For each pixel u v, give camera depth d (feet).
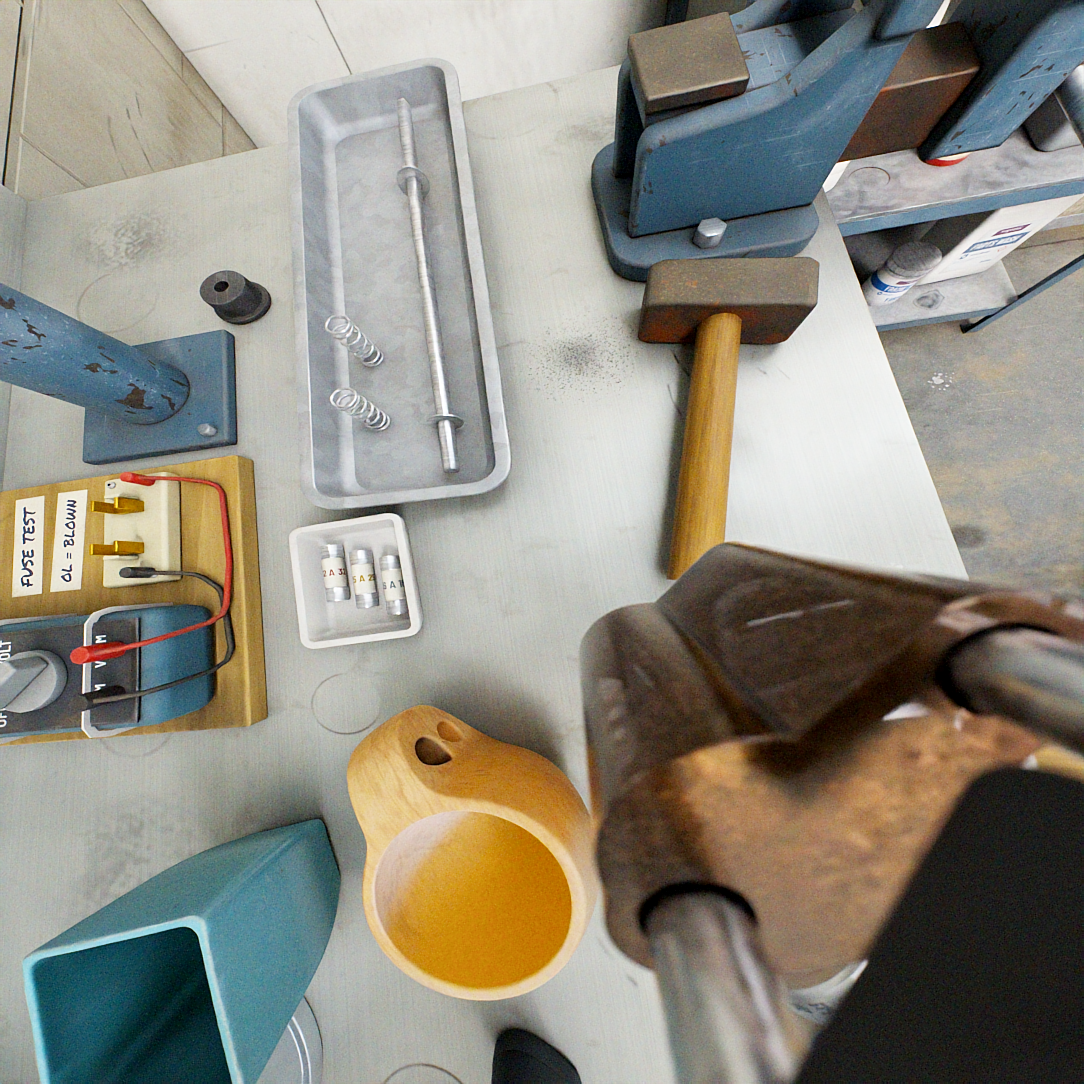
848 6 0.630
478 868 0.648
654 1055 0.647
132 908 0.553
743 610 0.204
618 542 0.793
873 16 0.530
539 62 2.132
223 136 2.134
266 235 1.038
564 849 0.493
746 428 0.800
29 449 1.016
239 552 0.839
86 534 0.893
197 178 1.103
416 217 0.901
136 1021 0.561
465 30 1.980
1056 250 3.668
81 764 0.855
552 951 0.488
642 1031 0.655
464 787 0.534
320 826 0.744
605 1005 0.667
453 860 0.649
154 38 1.813
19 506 0.927
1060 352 3.516
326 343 0.902
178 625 0.732
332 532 0.830
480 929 0.565
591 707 0.205
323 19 1.894
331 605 0.834
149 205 1.108
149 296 1.052
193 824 0.803
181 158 1.834
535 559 0.808
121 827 0.821
